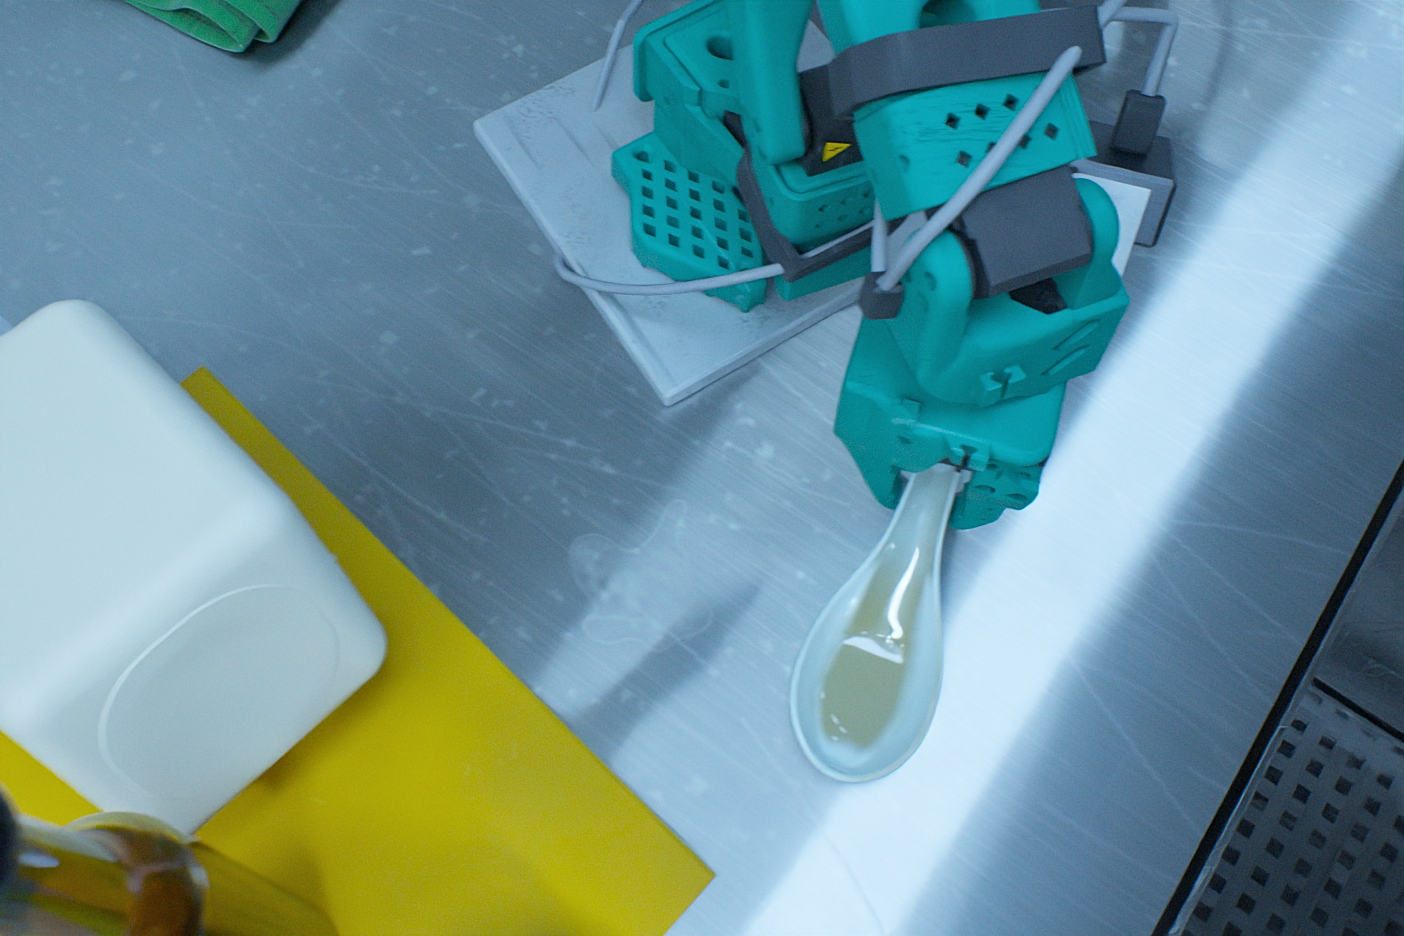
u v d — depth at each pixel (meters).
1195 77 0.587
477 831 0.464
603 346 0.554
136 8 0.641
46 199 0.591
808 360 0.550
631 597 0.504
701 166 0.554
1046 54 0.340
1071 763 0.475
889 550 0.490
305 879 0.458
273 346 0.556
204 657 0.384
